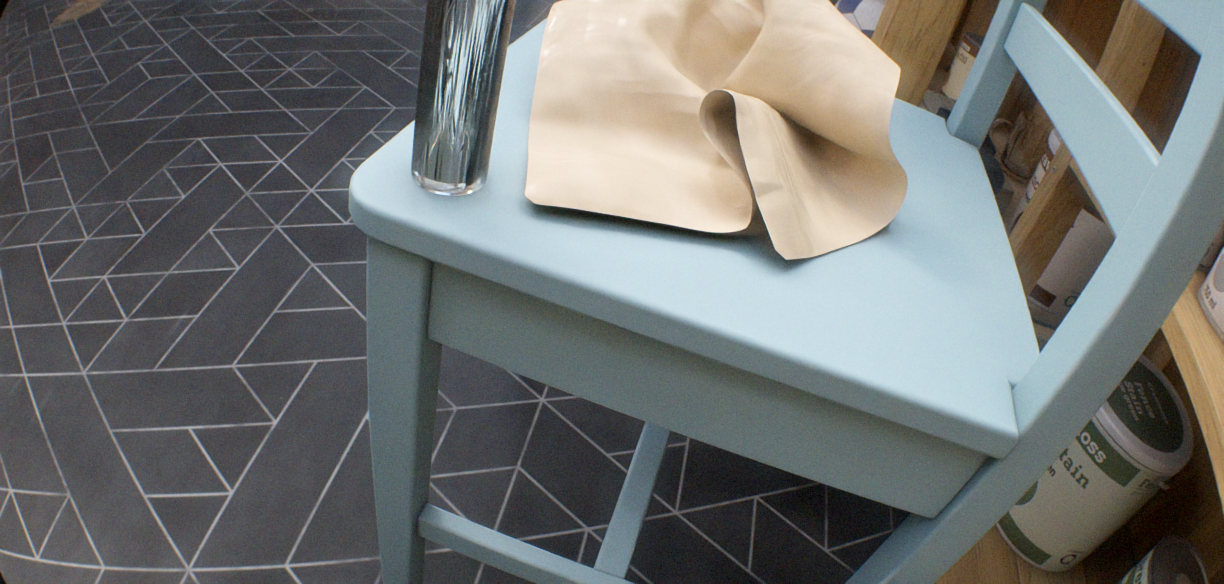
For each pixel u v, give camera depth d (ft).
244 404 2.554
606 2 1.500
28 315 2.492
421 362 1.355
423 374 1.394
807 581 2.539
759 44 1.483
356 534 2.292
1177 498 2.282
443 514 1.771
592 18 1.477
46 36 4.468
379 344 1.341
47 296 2.611
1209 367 1.263
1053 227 2.282
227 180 3.529
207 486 2.251
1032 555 2.316
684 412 1.259
